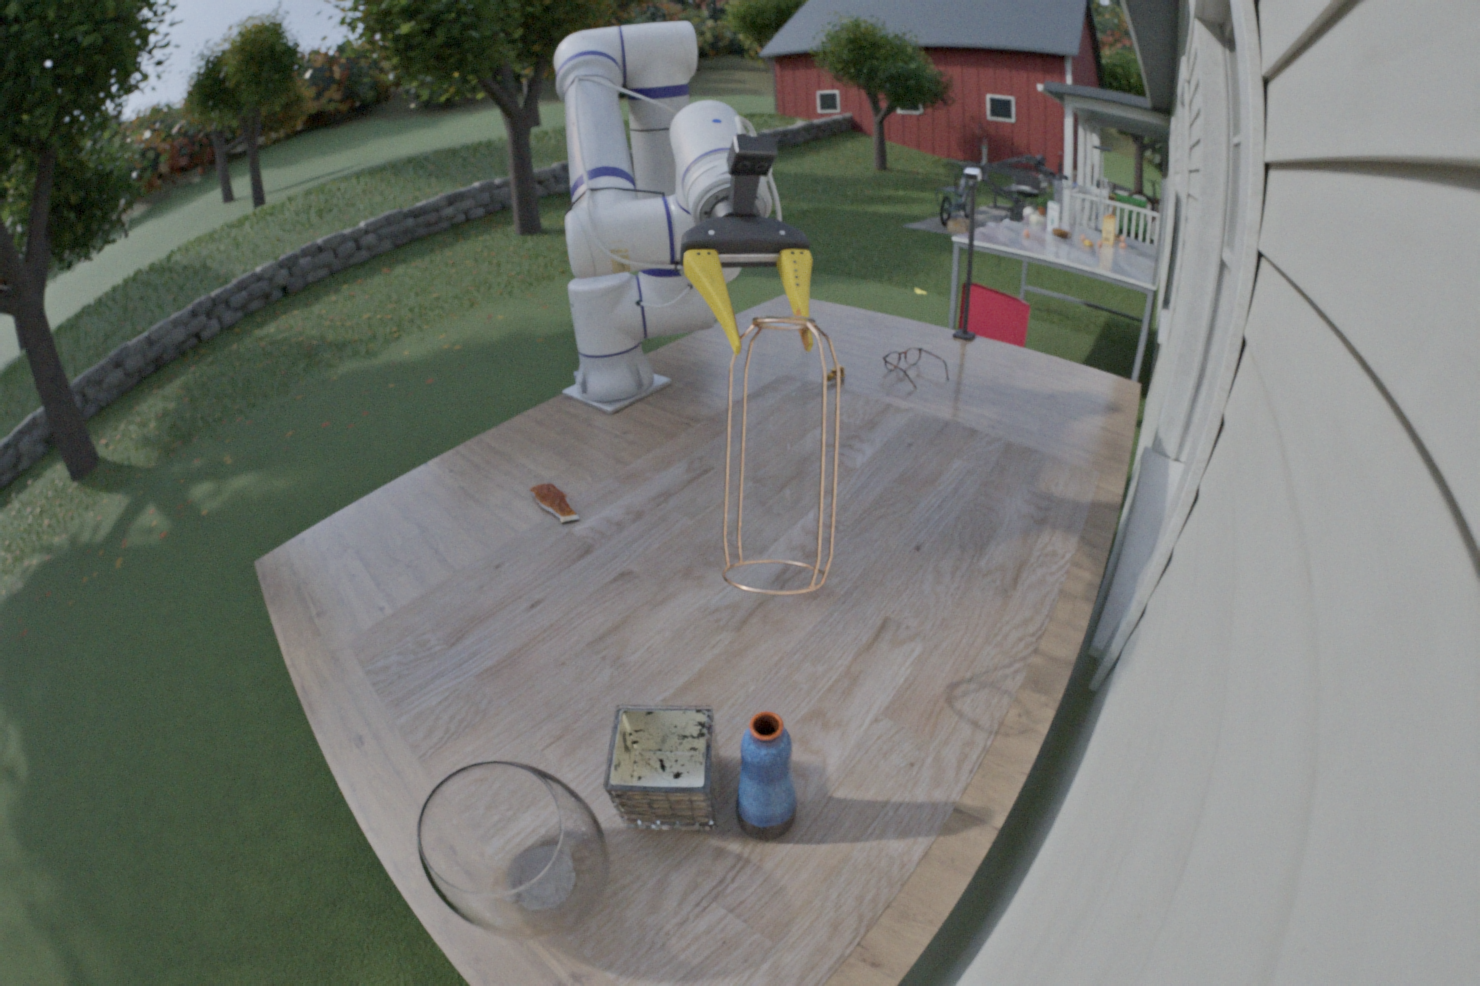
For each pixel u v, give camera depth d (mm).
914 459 1095
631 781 565
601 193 728
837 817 526
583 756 617
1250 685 184
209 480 3170
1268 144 292
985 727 590
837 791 554
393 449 3243
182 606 2031
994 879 645
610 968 391
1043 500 943
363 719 651
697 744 589
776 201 670
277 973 733
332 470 3095
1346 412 148
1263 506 267
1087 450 1066
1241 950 62
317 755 1448
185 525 2677
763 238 570
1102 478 978
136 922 609
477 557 947
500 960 389
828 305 1952
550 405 1436
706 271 548
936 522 928
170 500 2976
